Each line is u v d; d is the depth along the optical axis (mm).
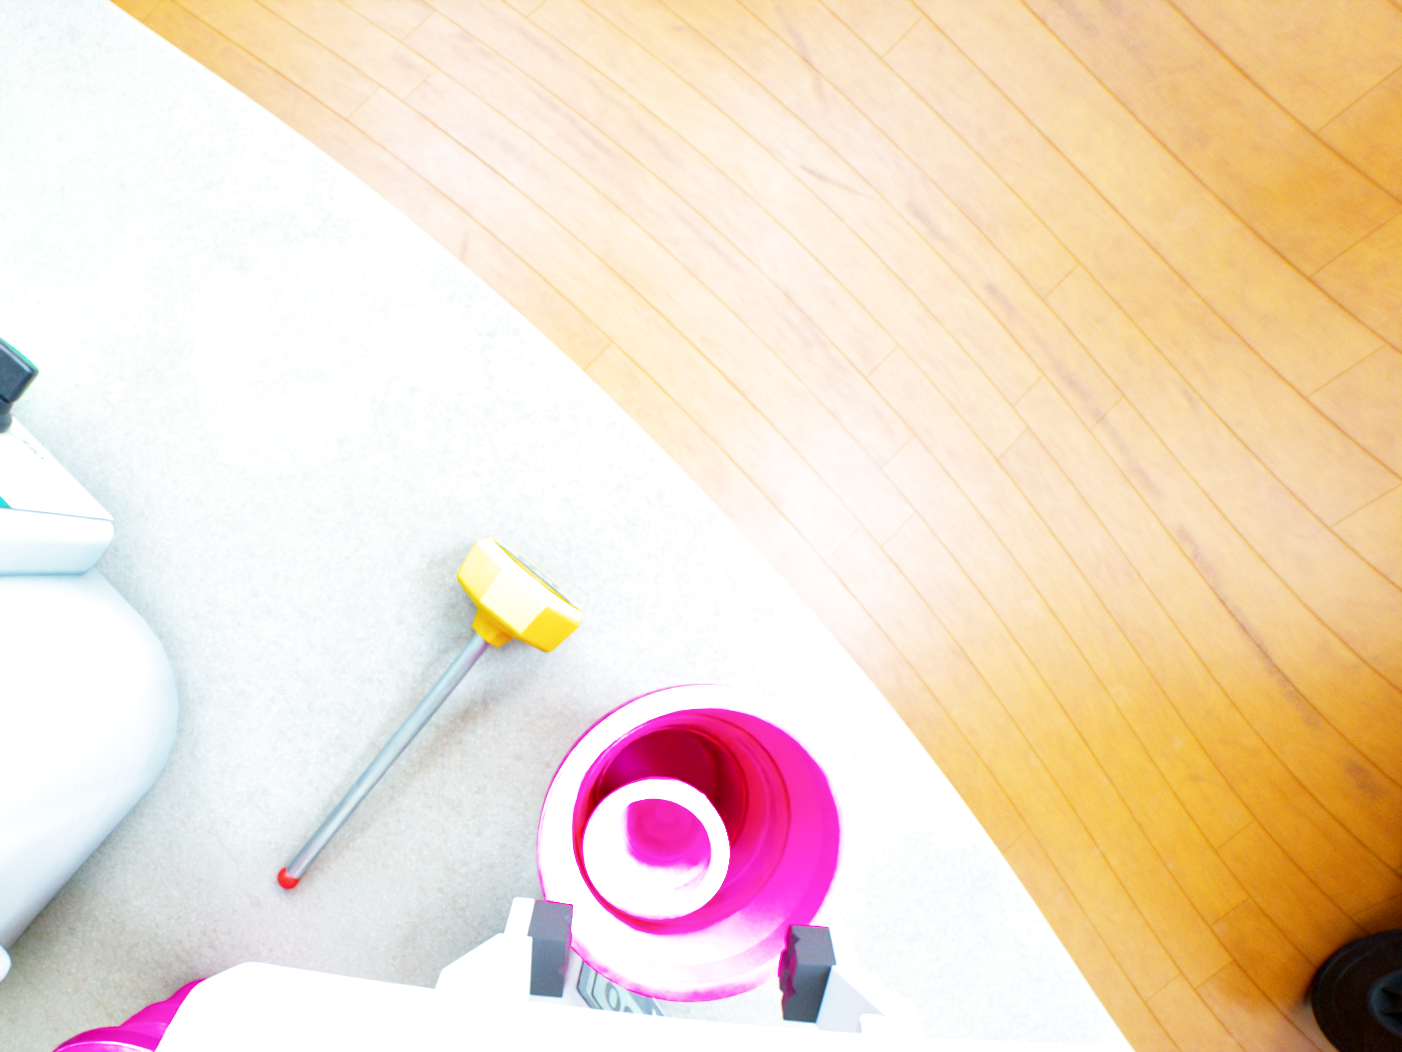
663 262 1050
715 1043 152
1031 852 1096
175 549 326
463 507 304
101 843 356
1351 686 957
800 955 185
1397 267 873
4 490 244
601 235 1058
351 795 318
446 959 337
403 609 315
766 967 223
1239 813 1014
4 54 297
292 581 320
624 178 1033
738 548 288
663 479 289
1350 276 879
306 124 1094
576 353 1099
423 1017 166
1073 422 970
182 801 345
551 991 206
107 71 292
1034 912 288
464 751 320
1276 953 1039
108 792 284
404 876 334
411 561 311
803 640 289
